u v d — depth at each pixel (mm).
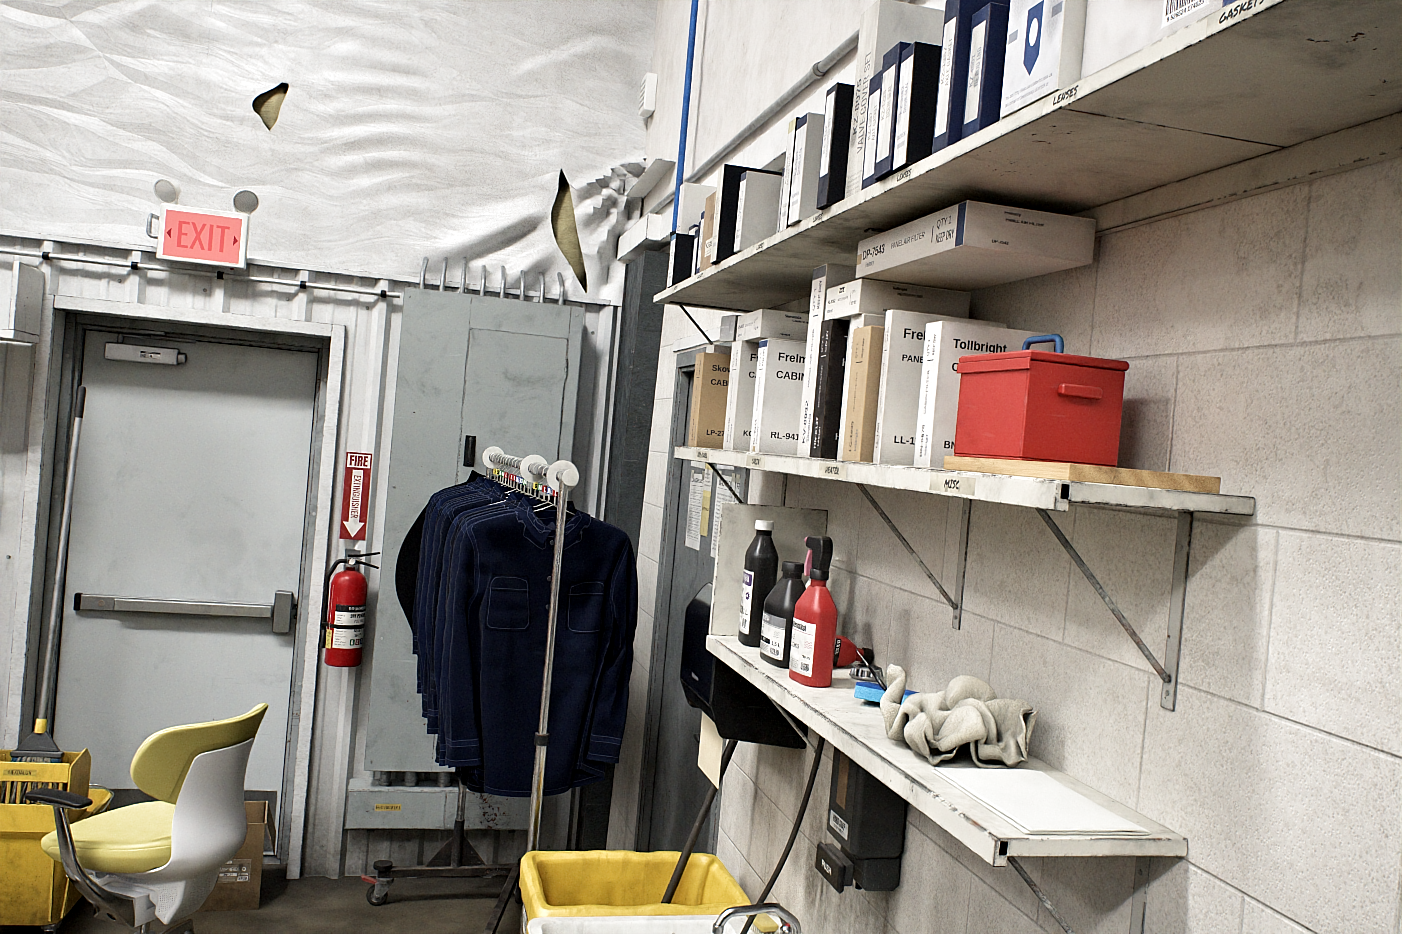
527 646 3195
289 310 4685
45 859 3923
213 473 4824
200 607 4775
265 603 4866
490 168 5022
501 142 5029
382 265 4949
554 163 5075
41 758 4016
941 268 1808
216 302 4592
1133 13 1165
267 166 4806
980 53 1496
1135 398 1579
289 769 4869
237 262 4534
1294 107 1177
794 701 2032
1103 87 1169
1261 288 1361
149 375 4752
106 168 4669
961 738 1634
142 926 3665
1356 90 1113
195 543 4816
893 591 2290
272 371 4866
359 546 4754
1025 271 1770
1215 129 1271
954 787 1538
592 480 4976
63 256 4434
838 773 2208
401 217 4947
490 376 4731
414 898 4645
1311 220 1293
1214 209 1454
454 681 3137
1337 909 1181
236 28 4767
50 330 4449
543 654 3221
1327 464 1242
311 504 4854
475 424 4723
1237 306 1398
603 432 4988
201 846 3505
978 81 1495
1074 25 1252
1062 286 1781
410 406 4666
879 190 1720
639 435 4665
